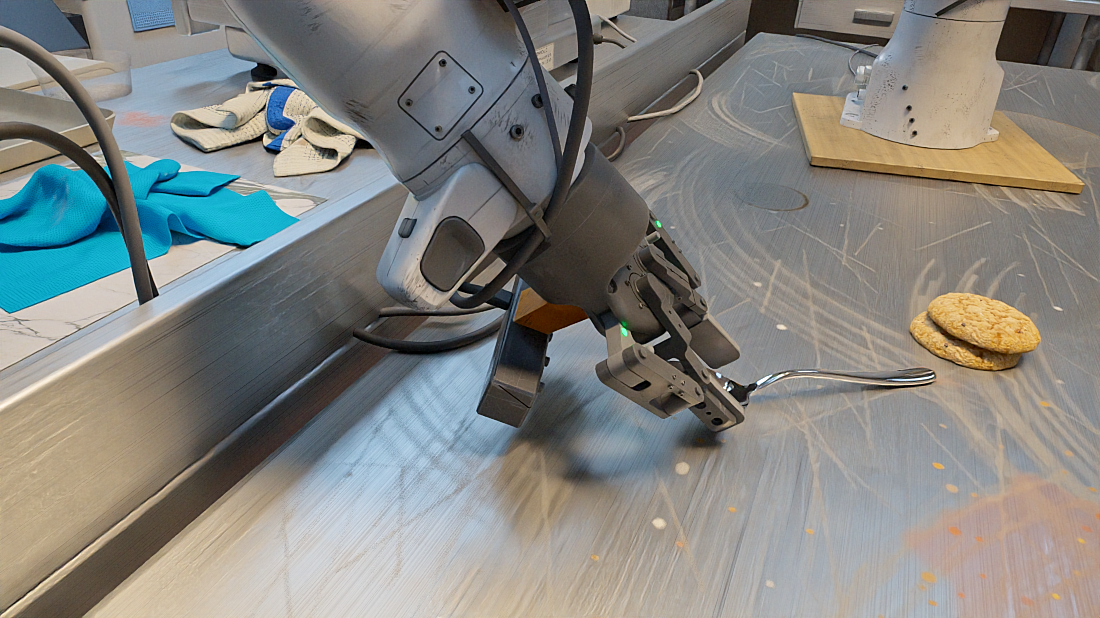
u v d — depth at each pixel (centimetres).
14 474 29.8
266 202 65.9
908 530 37.2
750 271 60.9
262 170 75.3
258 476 38.4
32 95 85.8
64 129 82.7
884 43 310.9
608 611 32.4
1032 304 58.2
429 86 30.9
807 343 51.8
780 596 33.4
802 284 59.3
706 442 42.3
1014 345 49.0
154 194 63.5
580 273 35.9
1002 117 100.7
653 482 39.3
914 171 82.0
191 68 108.9
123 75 103.9
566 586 33.4
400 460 39.9
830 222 70.4
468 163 32.1
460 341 49.1
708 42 126.7
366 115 31.8
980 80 85.2
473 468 39.6
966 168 81.7
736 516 37.5
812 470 40.7
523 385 38.5
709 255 63.1
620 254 35.9
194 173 72.6
